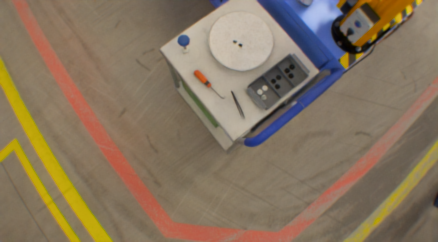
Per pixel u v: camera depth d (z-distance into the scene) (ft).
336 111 6.537
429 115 6.596
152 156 6.265
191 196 6.151
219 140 5.637
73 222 5.969
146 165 6.230
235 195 6.179
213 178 6.226
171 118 6.409
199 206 6.121
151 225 6.024
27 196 6.016
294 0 4.014
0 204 5.948
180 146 6.317
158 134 6.345
